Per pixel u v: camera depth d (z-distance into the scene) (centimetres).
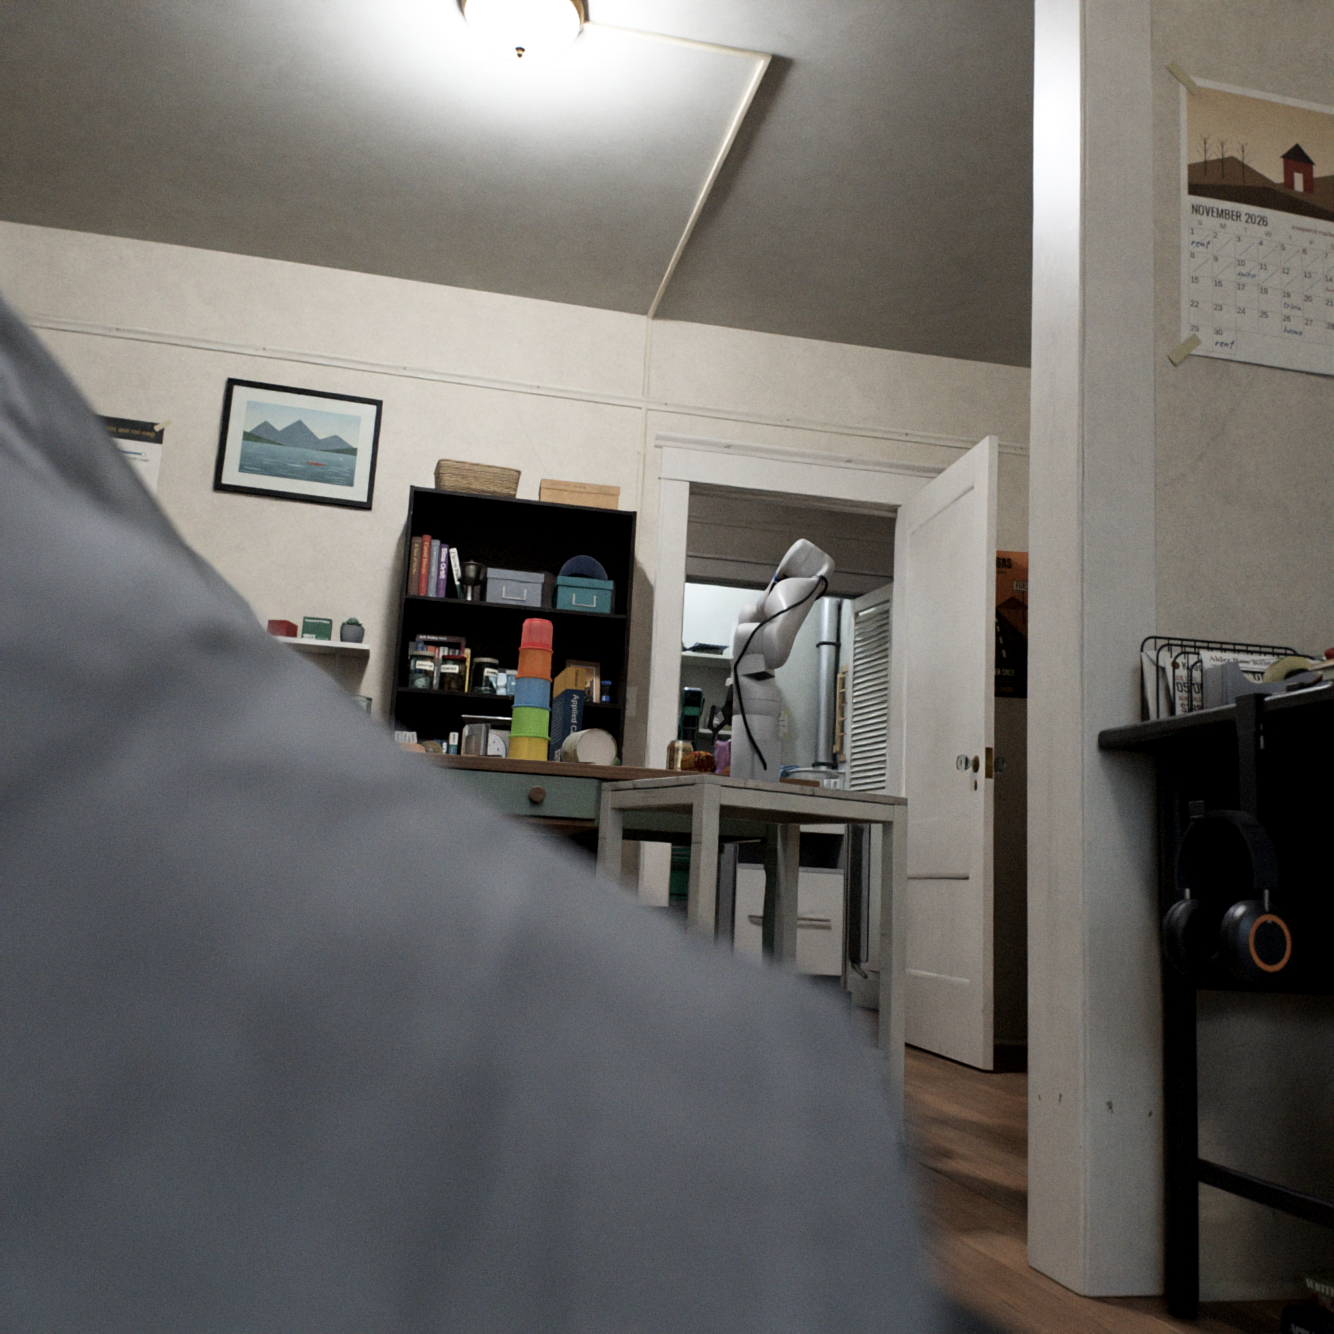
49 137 420.1
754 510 677.6
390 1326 6.2
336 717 12.0
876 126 390.8
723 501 674.8
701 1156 8.2
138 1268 5.9
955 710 456.7
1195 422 200.0
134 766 8.5
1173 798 177.6
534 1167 7.4
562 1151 7.6
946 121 386.6
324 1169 6.7
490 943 9.1
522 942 9.3
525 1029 8.4
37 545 10.8
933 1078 390.9
